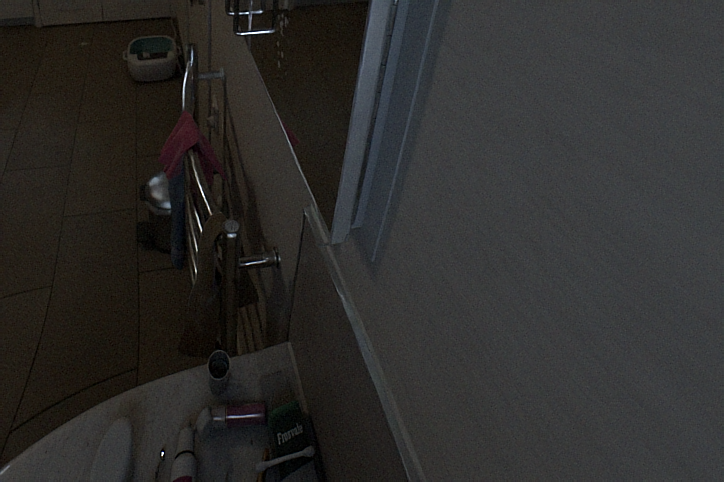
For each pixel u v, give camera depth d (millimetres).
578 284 214
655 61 172
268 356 675
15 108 2424
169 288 1548
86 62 2866
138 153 2155
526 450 271
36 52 2957
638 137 180
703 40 162
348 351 460
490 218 258
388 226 383
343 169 388
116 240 1718
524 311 244
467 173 278
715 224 172
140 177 2020
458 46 282
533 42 223
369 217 412
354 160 383
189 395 636
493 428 289
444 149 301
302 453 569
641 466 221
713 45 161
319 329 547
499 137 249
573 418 239
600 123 191
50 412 1279
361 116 363
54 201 1873
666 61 170
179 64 2872
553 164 214
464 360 298
